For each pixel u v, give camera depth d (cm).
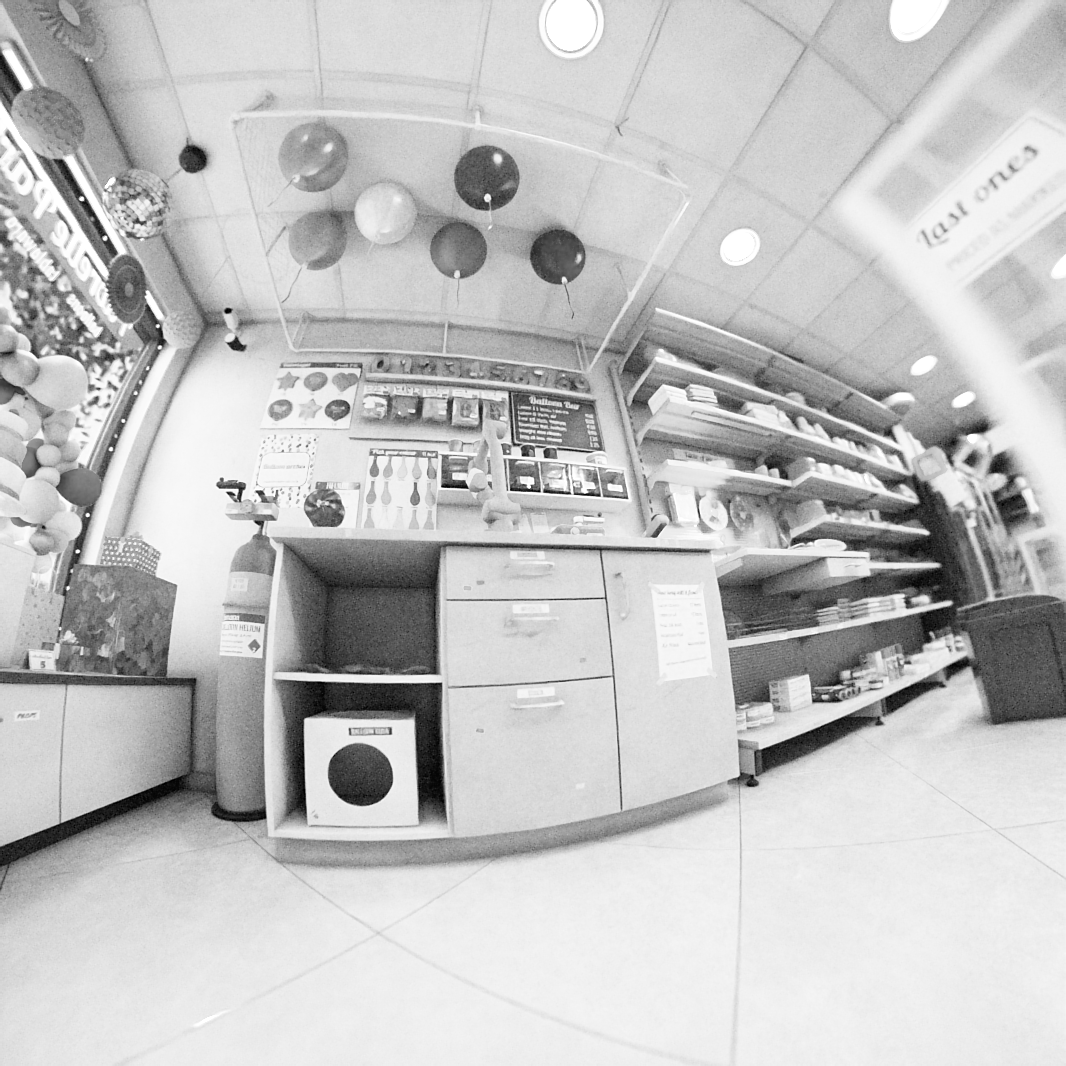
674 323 179.0
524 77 83.6
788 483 190.0
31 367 62.5
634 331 212.2
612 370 218.4
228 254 135.8
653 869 67.4
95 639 81.4
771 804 86.5
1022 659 74.9
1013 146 15.6
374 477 164.1
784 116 83.3
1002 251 20.6
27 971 19.3
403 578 135.4
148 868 52.0
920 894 32.6
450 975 39.4
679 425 188.0
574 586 105.0
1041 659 69.4
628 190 126.9
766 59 66.4
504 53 75.5
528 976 39.0
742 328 201.0
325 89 79.9
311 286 166.3
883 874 41.0
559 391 200.8
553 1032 28.2
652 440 200.5
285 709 88.9
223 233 124.9
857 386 236.9
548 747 89.1
